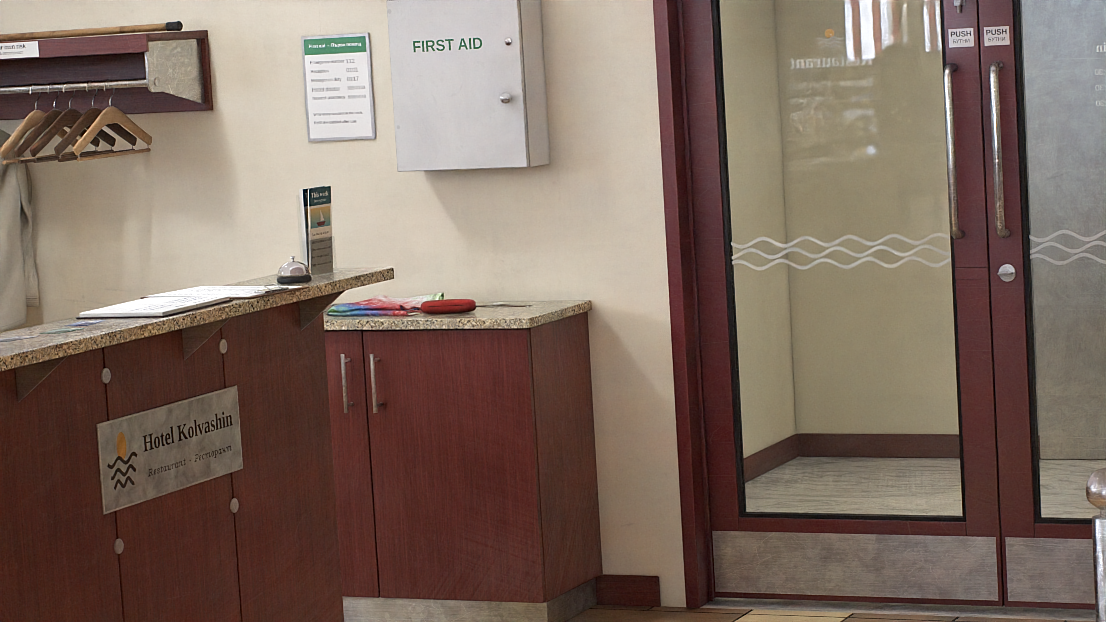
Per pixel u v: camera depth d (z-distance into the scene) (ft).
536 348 26.135
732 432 27.030
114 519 20.625
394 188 27.898
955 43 25.687
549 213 27.248
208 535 21.804
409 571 26.765
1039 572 25.956
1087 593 25.796
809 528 26.827
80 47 27.822
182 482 21.451
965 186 25.811
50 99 29.331
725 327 26.931
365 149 27.978
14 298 29.150
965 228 25.858
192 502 21.599
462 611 26.809
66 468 20.076
